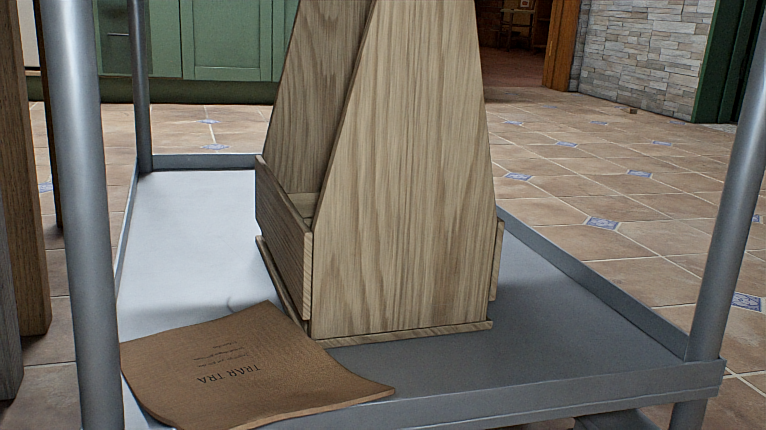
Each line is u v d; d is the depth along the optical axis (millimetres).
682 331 599
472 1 521
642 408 913
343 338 582
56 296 1130
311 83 763
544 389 507
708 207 1882
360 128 525
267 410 438
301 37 743
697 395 558
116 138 2264
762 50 481
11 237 947
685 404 570
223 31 2911
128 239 798
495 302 691
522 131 2835
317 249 546
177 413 451
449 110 545
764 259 1504
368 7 757
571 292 727
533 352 597
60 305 1098
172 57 2876
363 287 572
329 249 550
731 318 1201
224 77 2965
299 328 584
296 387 506
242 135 2430
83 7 341
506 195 1879
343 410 459
